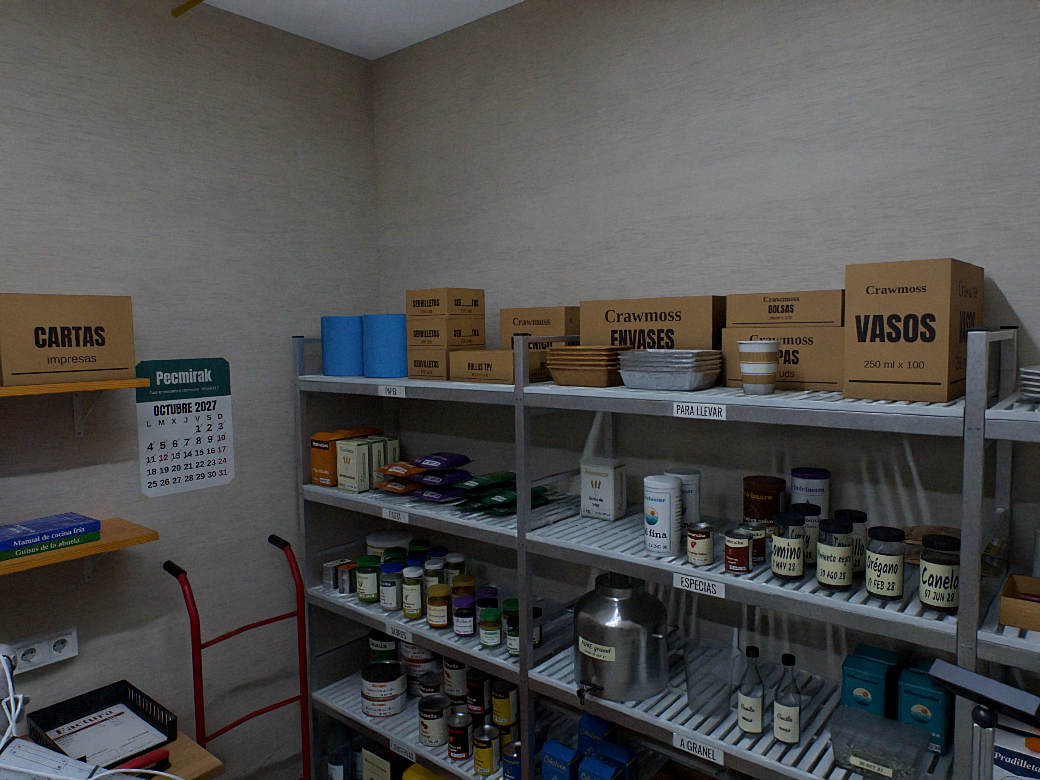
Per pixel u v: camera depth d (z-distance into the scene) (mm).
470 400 1970
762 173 1864
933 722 1501
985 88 1547
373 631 2736
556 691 1850
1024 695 847
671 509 1650
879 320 1373
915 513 1693
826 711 1682
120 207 2123
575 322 2120
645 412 1624
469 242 2538
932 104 1611
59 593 2040
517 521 1890
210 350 2349
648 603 1788
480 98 2458
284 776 2624
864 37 1689
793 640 1900
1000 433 1197
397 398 2828
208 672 2387
